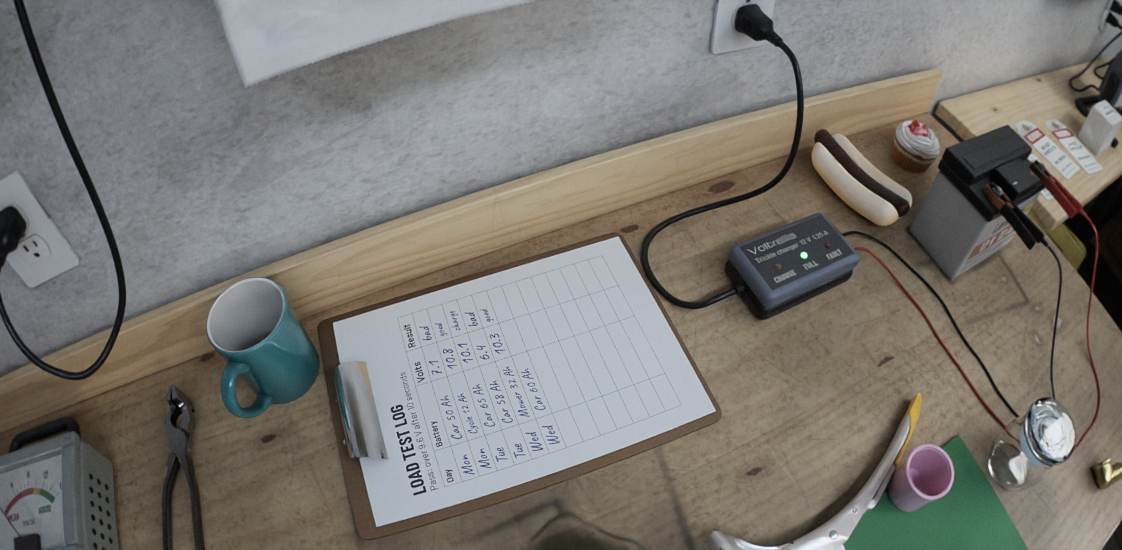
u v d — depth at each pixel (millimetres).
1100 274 1676
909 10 627
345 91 447
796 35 593
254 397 526
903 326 554
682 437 497
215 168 440
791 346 547
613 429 500
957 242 559
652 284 593
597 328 562
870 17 613
